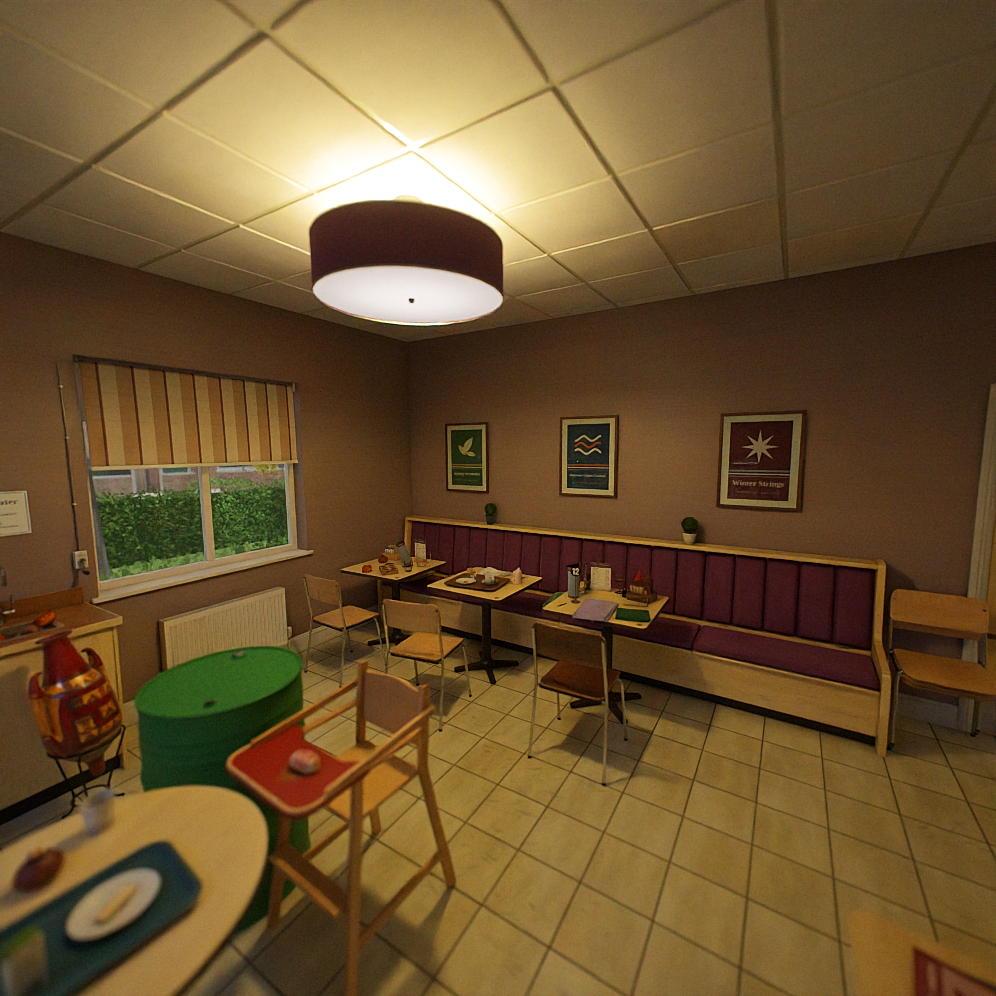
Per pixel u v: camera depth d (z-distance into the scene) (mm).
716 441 3707
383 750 1670
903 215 2484
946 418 3015
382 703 2029
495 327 4622
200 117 1694
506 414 4683
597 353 4139
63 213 2399
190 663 2147
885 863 2141
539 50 1411
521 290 3529
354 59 1442
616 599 3393
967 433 2973
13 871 1290
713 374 3673
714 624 3670
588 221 2458
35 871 1227
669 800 2486
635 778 2645
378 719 2046
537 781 2623
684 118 1706
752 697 3217
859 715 2916
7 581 2706
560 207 2312
